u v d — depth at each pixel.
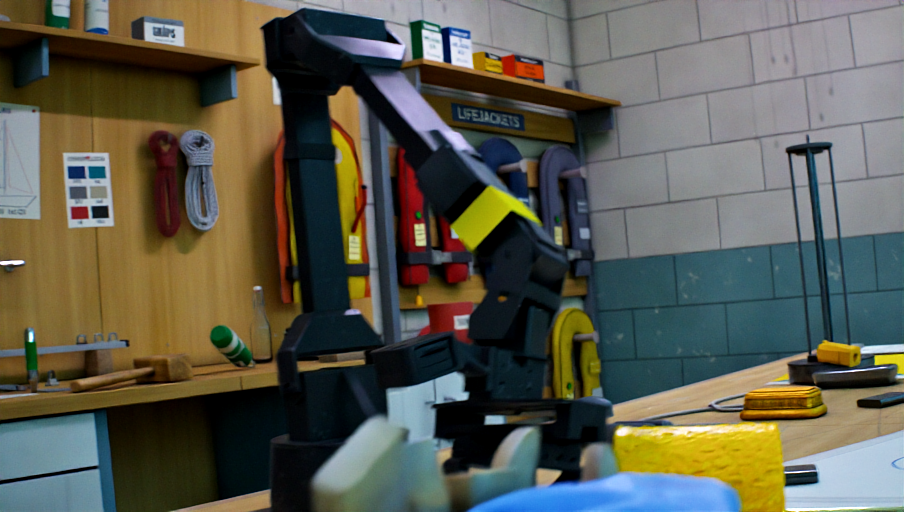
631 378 4.783
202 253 3.085
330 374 0.921
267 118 3.339
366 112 3.756
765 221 4.399
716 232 4.533
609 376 4.850
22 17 2.633
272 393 2.900
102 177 2.818
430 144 0.814
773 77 4.364
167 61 2.930
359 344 0.950
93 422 2.119
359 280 3.452
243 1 3.289
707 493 0.394
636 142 4.756
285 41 0.901
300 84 0.949
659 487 0.415
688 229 4.611
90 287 2.759
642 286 4.747
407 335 3.833
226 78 3.047
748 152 4.439
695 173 4.587
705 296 4.566
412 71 3.653
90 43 2.643
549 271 0.764
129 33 2.922
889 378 1.661
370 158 3.753
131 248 2.880
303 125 0.951
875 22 4.092
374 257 3.727
